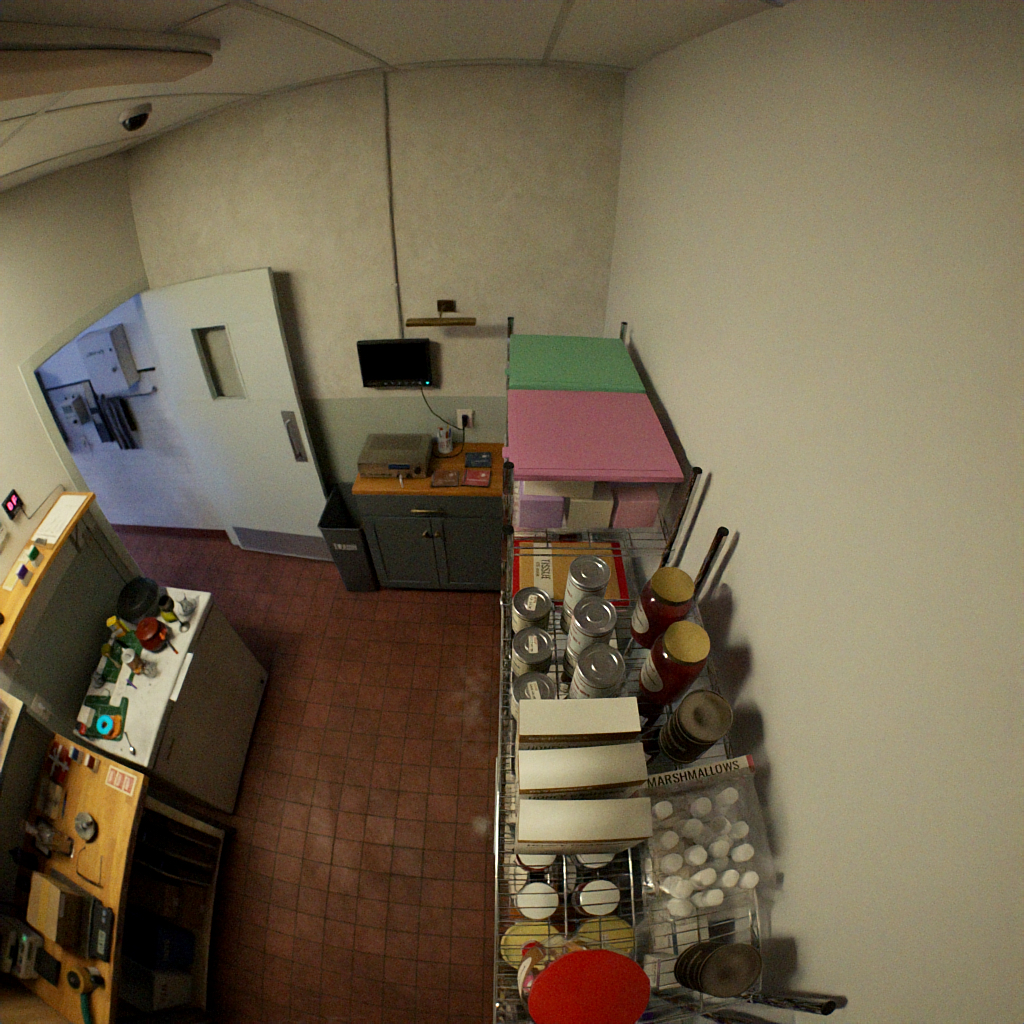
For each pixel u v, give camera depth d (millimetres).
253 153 1573
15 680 1073
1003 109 127
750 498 837
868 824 376
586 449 1140
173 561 3138
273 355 2142
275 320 2010
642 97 1247
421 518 2527
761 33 473
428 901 1657
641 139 1346
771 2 371
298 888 1622
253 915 1451
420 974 1354
